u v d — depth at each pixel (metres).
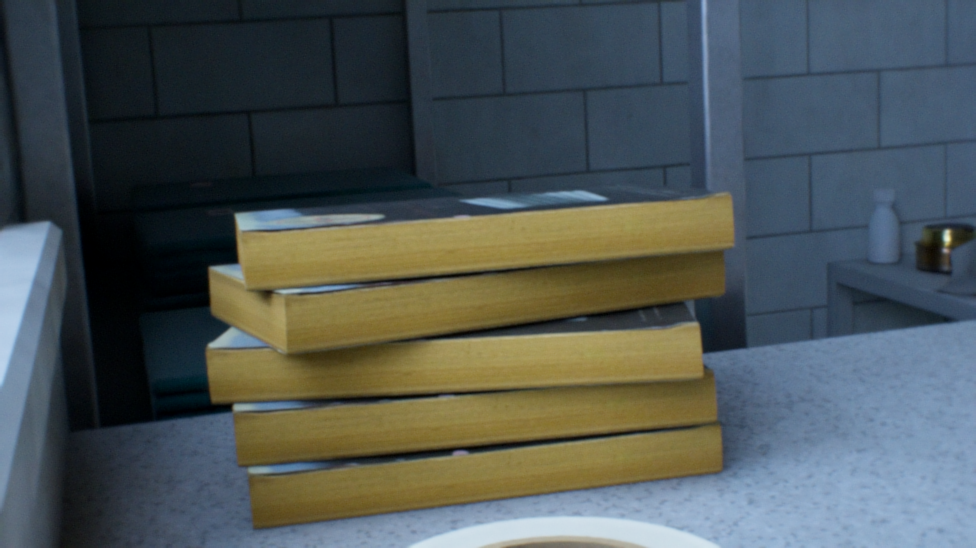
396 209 0.527
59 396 0.569
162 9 1.466
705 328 0.803
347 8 1.521
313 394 0.487
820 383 0.636
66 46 1.402
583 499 0.495
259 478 0.476
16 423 0.254
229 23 1.489
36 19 0.667
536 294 0.493
